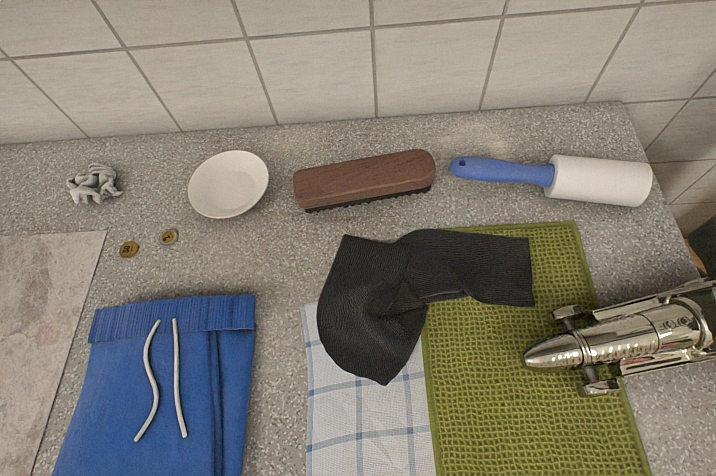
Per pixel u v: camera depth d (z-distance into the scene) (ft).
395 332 1.320
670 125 2.003
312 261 1.571
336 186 1.571
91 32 1.488
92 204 1.788
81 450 1.214
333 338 1.401
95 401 1.289
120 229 1.713
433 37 1.537
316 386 1.348
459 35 1.532
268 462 1.255
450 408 1.279
